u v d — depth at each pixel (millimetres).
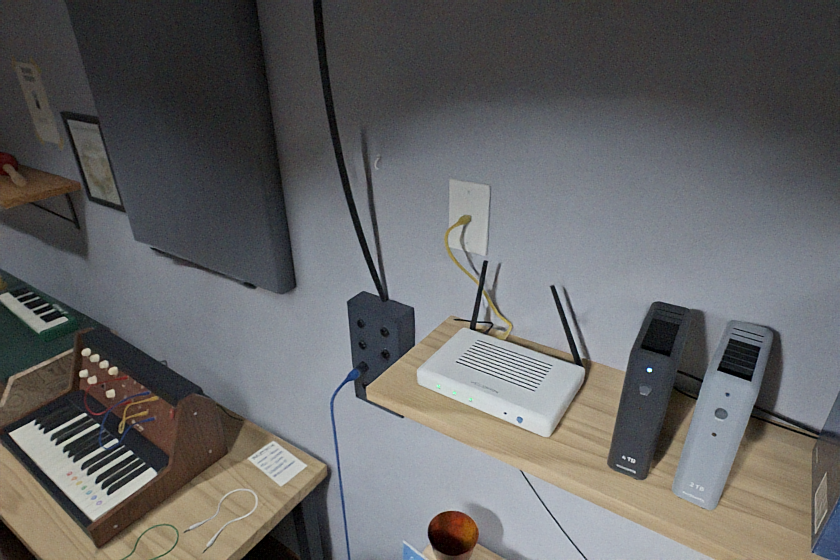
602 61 626
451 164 801
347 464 1322
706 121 591
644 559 899
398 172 863
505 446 643
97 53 1124
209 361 1524
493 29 683
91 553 1110
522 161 734
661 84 601
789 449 633
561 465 615
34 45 1364
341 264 1033
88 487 1184
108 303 1775
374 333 979
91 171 1439
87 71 1177
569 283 769
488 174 772
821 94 526
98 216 1553
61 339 1649
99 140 1346
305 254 1083
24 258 2072
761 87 551
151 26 987
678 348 530
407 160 844
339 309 1093
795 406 660
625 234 693
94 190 1474
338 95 870
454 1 697
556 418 647
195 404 1221
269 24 892
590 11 612
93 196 1489
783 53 530
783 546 520
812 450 627
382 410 1149
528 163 730
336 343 1145
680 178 629
